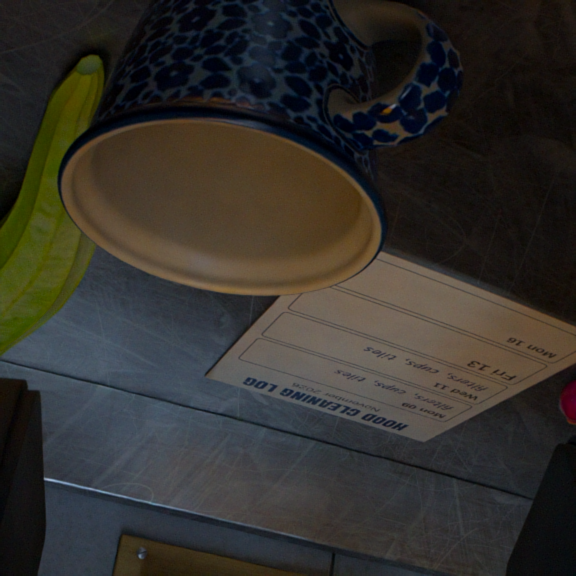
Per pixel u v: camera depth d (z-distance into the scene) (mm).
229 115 217
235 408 637
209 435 646
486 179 356
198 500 637
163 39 234
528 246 396
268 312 493
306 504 659
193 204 298
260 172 302
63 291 431
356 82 243
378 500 675
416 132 227
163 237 293
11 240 402
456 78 222
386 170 363
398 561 673
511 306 445
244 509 645
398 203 384
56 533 626
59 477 612
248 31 229
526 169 345
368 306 470
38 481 142
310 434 661
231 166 303
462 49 288
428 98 220
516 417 575
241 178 302
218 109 217
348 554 673
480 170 352
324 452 669
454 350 500
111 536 637
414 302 458
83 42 311
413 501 683
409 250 418
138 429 632
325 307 478
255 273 298
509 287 432
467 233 396
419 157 351
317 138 223
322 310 482
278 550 669
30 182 369
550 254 399
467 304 451
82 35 307
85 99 322
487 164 347
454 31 280
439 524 686
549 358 488
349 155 231
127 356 580
